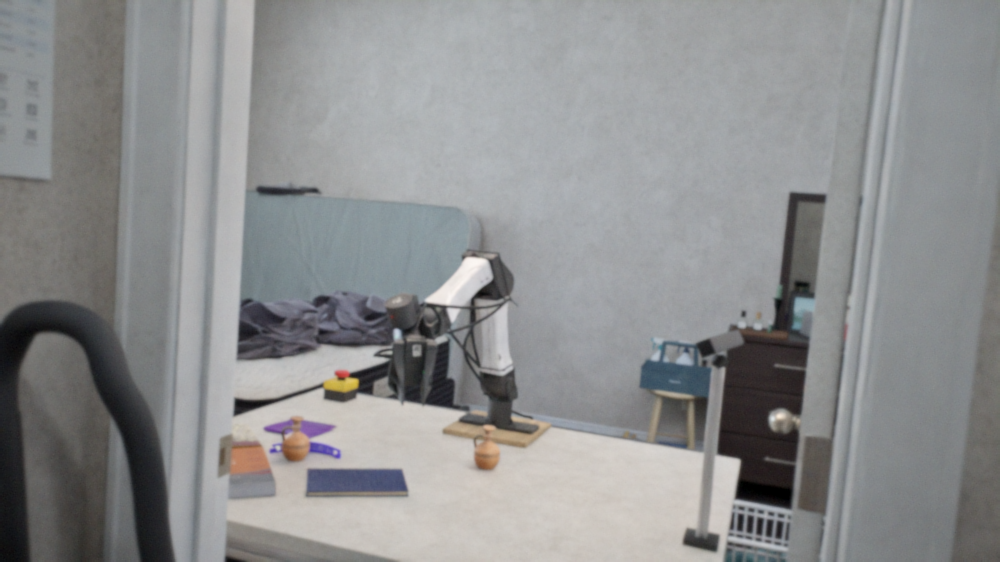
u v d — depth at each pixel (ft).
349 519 4.506
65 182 3.333
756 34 13.997
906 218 2.489
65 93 3.291
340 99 16.556
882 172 2.667
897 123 2.518
